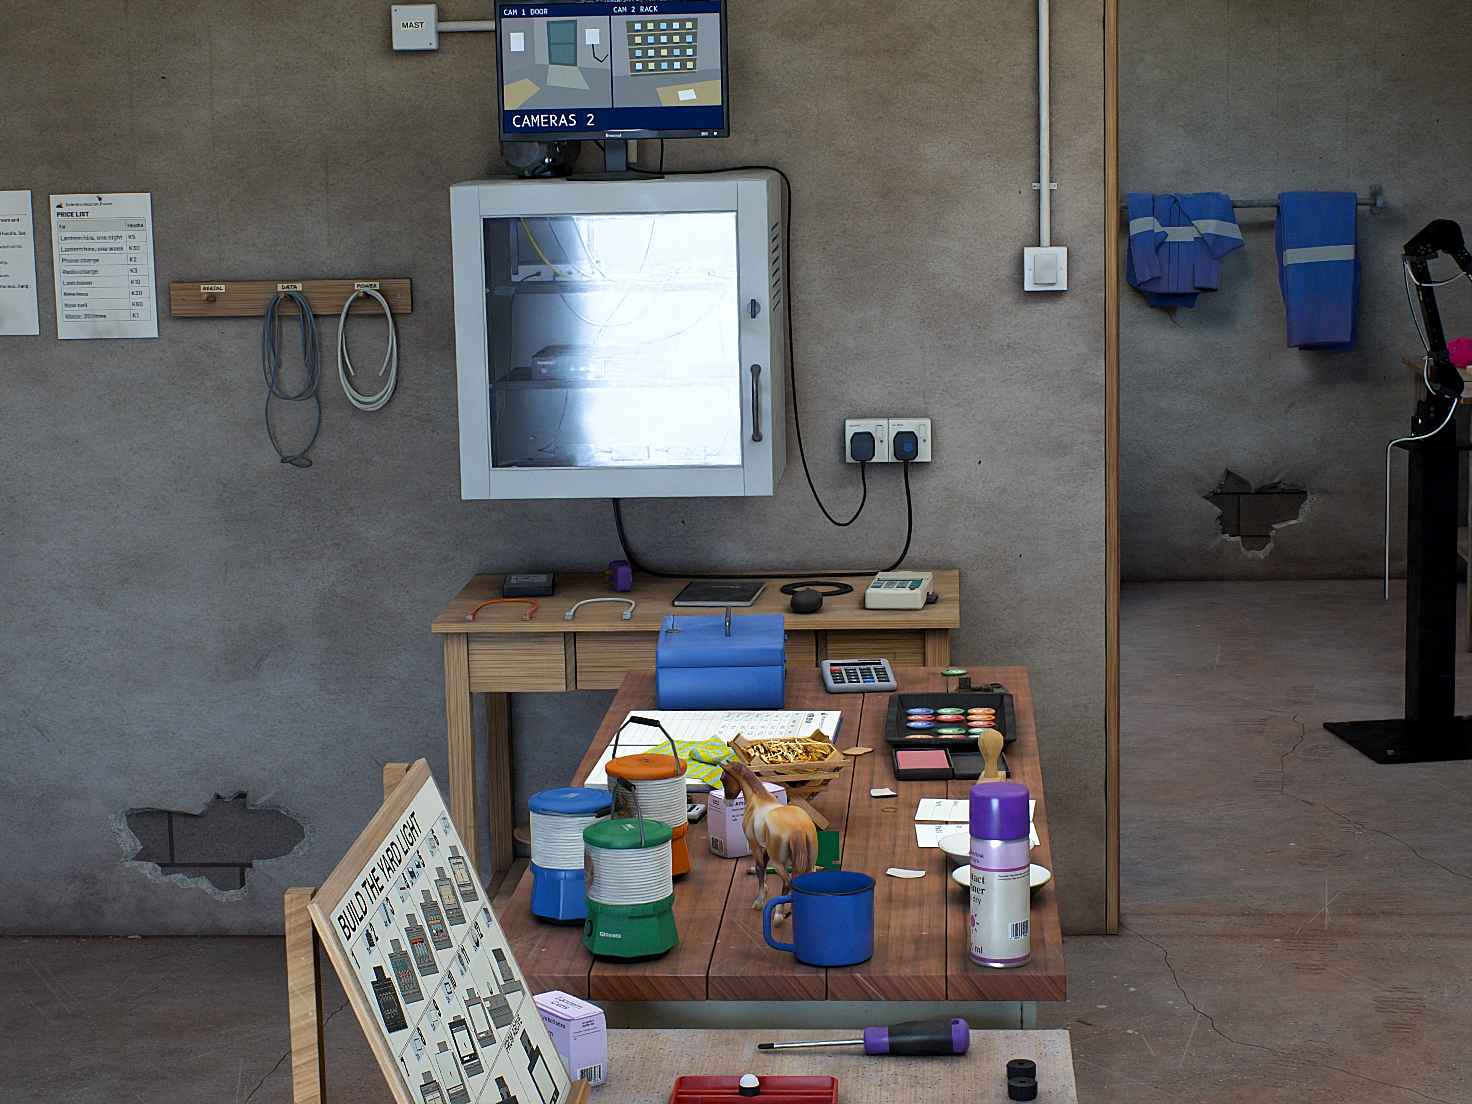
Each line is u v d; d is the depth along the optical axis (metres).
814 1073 2.797
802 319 6.019
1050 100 5.910
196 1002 5.876
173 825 6.307
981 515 6.057
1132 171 10.016
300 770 6.252
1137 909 6.360
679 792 3.302
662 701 4.171
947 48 5.908
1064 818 6.149
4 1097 5.356
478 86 5.986
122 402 6.146
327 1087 5.372
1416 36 9.877
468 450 5.652
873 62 5.923
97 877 6.321
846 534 6.085
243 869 6.312
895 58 5.919
